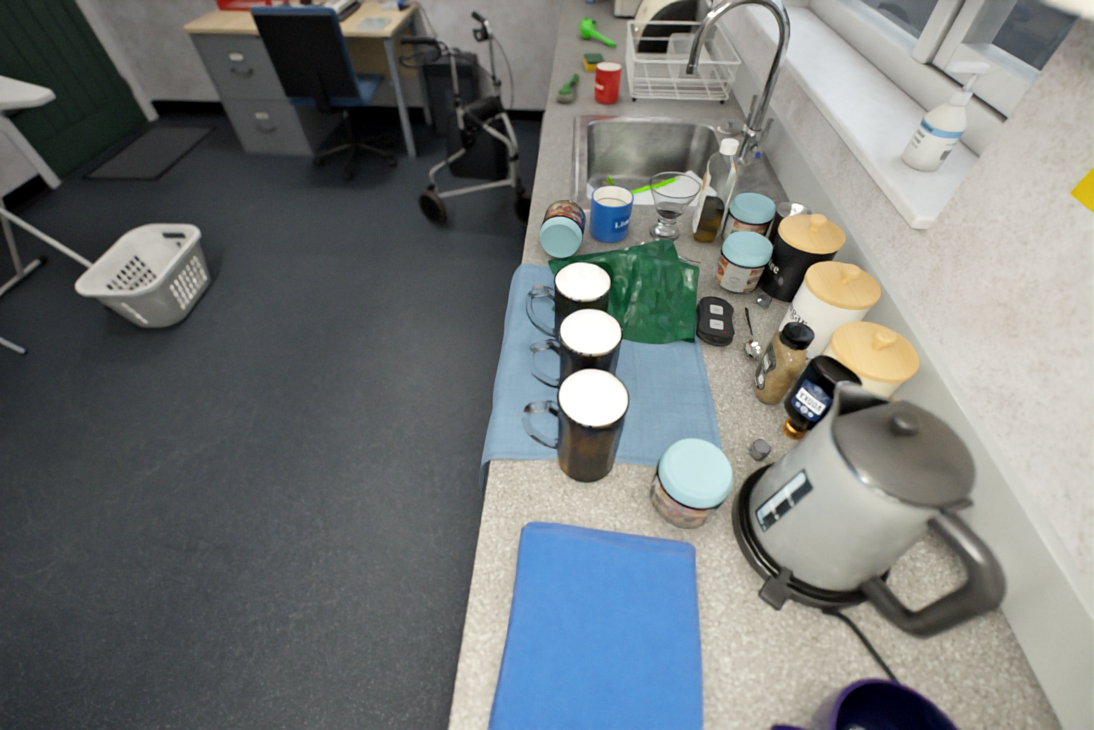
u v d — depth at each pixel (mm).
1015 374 556
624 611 519
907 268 742
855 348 634
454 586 1405
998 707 479
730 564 571
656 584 535
